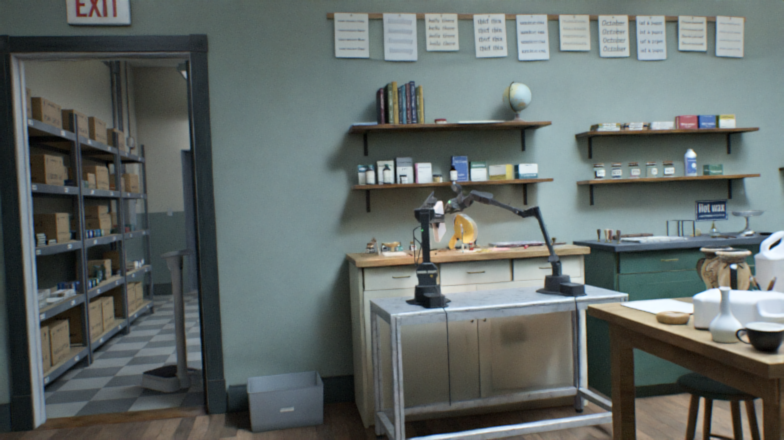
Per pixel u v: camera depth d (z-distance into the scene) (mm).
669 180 4008
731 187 4233
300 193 3768
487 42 3913
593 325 3842
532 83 3987
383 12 3819
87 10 3501
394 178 3859
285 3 3722
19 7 3484
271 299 3757
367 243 3692
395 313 2764
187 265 9264
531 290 3269
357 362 3589
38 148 5377
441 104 3894
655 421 3274
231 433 3368
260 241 3737
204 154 3650
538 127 3913
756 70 4246
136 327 6628
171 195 9200
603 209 4090
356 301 3483
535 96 3993
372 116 3826
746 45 4229
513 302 2919
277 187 3744
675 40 4142
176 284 4254
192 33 3640
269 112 3725
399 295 3355
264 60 3711
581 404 3455
